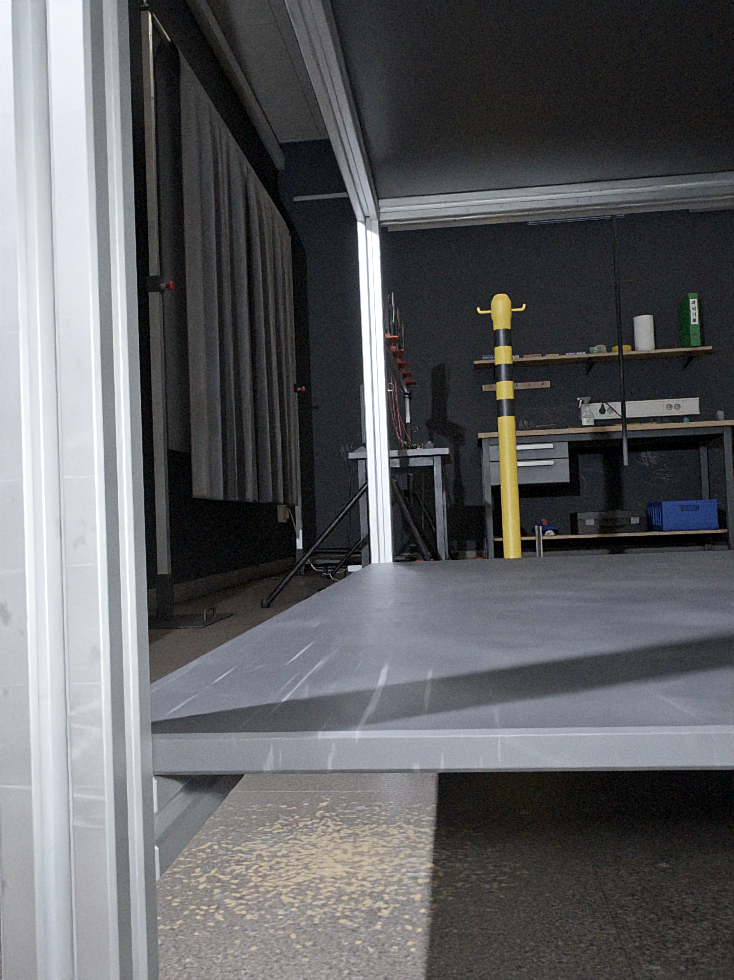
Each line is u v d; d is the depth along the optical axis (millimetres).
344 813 856
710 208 5328
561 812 834
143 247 3190
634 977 534
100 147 232
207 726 260
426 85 928
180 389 3055
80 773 221
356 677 332
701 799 855
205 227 3156
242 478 3528
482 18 807
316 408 5640
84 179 226
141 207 3187
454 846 759
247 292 3808
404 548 5546
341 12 788
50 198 234
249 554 4535
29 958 221
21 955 222
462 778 955
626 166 1168
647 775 939
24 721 223
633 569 875
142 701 245
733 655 347
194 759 250
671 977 532
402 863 726
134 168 3134
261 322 3855
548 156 1125
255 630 493
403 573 961
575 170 1174
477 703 277
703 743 235
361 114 988
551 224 5492
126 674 241
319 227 5672
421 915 629
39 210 235
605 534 4900
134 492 245
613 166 1166
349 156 1042
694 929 592
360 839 783
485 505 4925
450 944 585
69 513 224
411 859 734
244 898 670
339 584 831
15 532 225
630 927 598
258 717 269
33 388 229
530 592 663
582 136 1069
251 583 4330
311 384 5649
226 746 249
